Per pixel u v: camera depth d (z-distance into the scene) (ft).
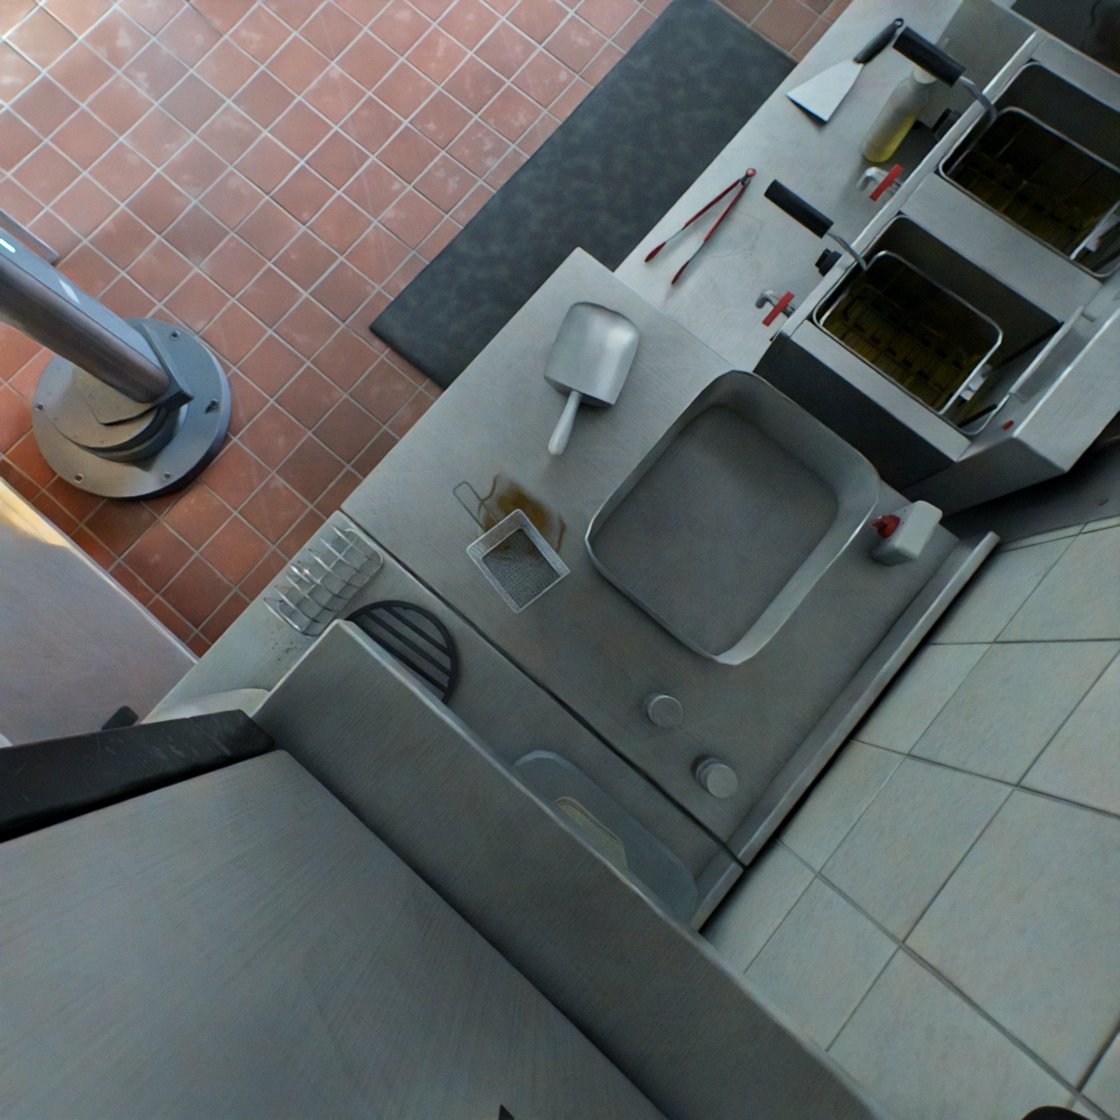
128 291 6.306
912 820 1.885
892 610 2.775
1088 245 2.976
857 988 1.616
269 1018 0.590
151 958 0.554
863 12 4.152
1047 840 1.461
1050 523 2.423
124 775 0.726
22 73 6.665
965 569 2.599
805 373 2.920
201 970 0.580
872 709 2.575
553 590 2.817
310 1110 0.545
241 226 6.387
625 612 2.796
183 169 6.493
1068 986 1.217
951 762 1.924
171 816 0.724
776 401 2.652
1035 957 1.301
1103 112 2.946
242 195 6.437
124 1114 0.446
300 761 1.132
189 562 5.895
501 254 6.269
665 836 2.655
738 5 6.648
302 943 0.705
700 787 2.681
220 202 6.429
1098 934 1.237
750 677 2.744
